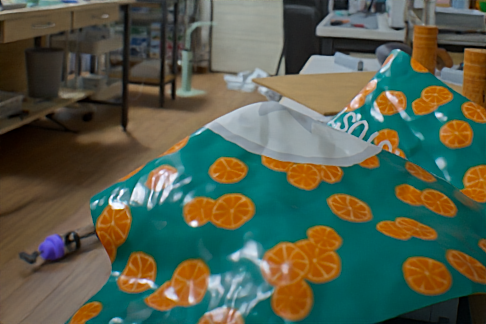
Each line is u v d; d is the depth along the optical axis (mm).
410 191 341
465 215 333
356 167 349
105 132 3061
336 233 287
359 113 455
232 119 360
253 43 4807
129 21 3074
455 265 268
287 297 252
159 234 300
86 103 3238
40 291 1547
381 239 284
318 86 799
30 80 2898
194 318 261
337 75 888
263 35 4787
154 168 334
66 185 2310
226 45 4852
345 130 451
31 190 2237
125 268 306
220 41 4859
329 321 243
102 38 3521
